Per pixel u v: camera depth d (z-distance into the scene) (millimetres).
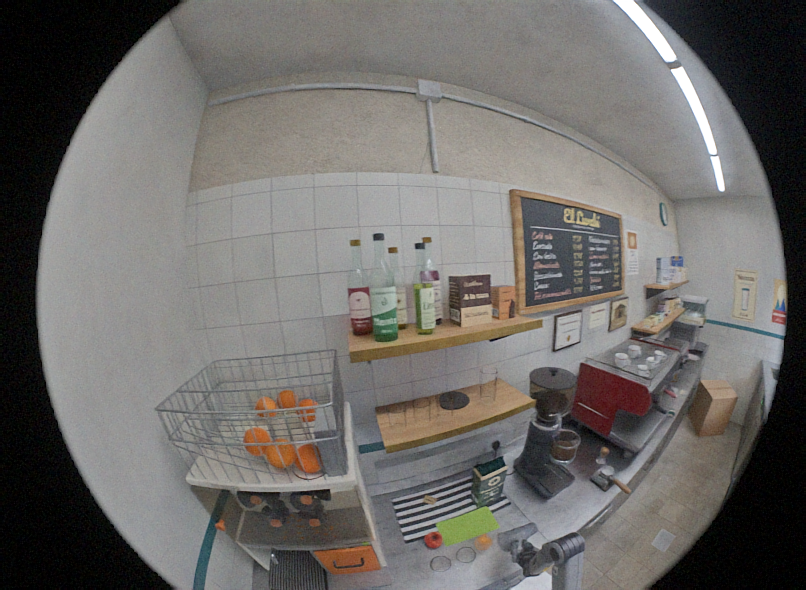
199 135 544
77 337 125
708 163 652
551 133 981
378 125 744
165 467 293
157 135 321
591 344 1206
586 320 1160
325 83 642
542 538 525
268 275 694
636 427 832
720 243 1144
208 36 236
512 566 439
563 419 1195
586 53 429
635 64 341
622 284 1230
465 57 621
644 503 811
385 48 570
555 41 430
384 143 760
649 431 755
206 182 591
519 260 928
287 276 713
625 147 1059
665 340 1523
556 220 987
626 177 1252
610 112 757
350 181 737
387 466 838
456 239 869
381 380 842
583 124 958
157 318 431
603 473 681
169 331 482
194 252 603
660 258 1323
